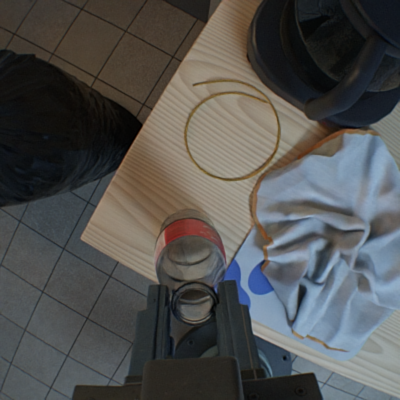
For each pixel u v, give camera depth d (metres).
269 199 0.389
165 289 0.200
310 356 0.418
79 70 1.225
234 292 0.195
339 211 0.391
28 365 1.331
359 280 0.401
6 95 0.706
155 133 0.381
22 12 1.185
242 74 0.380
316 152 0.387
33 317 1.310
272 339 0.413
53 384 1.345
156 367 0.112
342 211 0.391
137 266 0.395
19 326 1.313
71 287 1.305
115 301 1.319
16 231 1.273
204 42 0.374
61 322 1.318
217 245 0.260
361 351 0.422
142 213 0.390
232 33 0.374
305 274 0.400
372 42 0.218
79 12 1.202
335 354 0.416
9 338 1.315
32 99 0.736
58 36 1.206
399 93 0.348
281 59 0.339
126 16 1.213
